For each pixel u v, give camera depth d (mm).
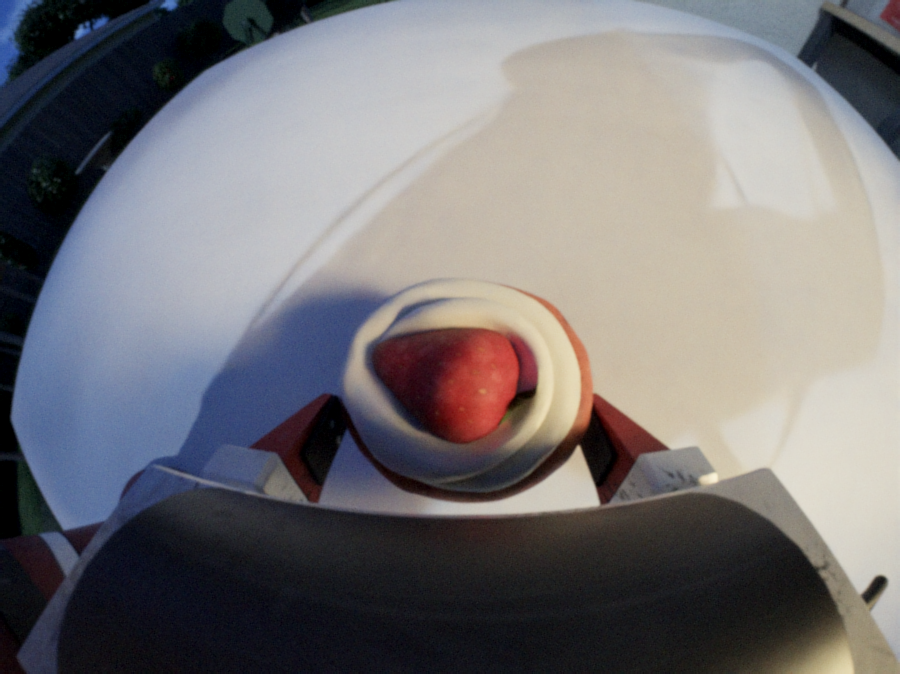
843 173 132
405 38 273
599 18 260
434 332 66
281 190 189
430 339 62
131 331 180
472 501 74
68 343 209
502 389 56
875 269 105
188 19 2326
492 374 55
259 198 191
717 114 166
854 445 83
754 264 126
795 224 128
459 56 228
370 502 121
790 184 137
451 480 63
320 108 225
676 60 202
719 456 104
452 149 175
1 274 393
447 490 72
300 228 172
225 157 230
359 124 201
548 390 62
